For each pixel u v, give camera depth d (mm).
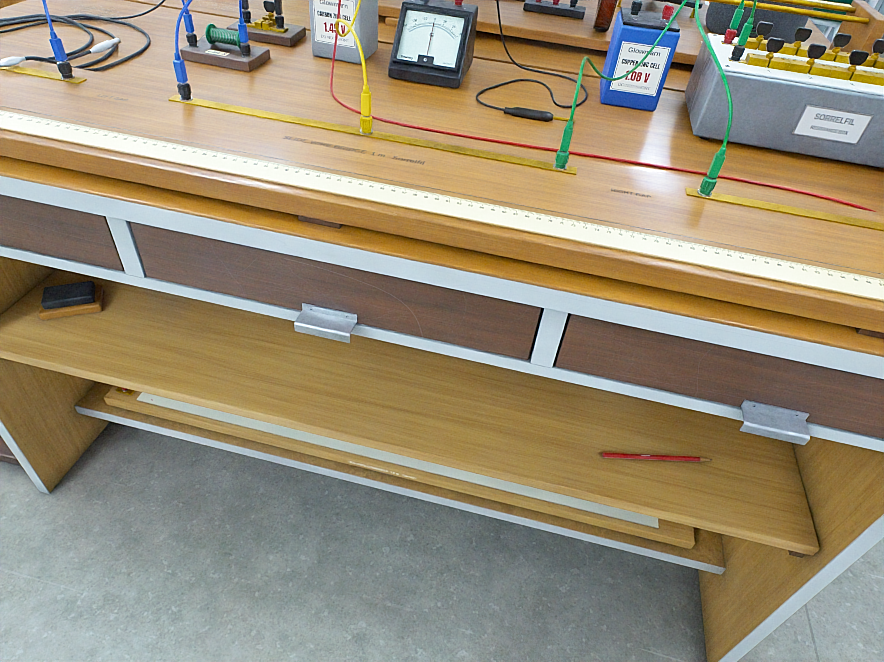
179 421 1165
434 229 497
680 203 550
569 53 951
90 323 971
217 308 1023
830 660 1060
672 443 887
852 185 679
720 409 560
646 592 1124
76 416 1200
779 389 530
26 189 553
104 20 875
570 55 944
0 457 1177
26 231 618
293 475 1248
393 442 846
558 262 491
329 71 805
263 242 530
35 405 1086
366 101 577
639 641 1057
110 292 1031
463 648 1024
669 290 499
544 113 733
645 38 736
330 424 860
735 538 1034
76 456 1225
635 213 530
